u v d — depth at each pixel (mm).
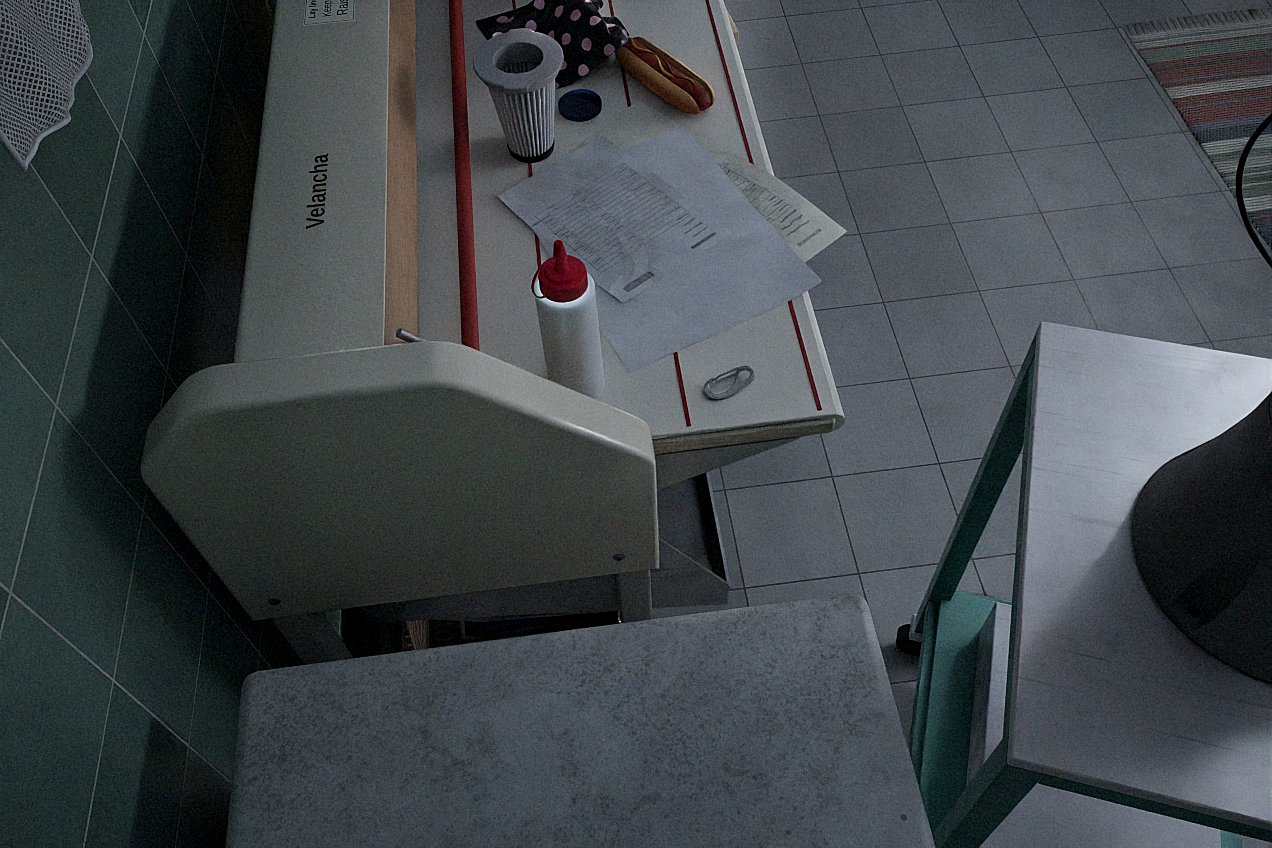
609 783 801
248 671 1101
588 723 828
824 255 2268
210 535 902
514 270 1074
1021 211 2323
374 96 982
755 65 2649
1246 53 2594
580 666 855
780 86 2599
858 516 1897
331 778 810
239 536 909
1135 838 1267
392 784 806
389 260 945
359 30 1042
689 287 1050
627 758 811
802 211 1115
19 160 662
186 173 1098
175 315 1020
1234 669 881
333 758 819
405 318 923
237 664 1072
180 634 942
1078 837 1269
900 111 2529
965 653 1512
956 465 1952
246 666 1097
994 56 2634
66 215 826
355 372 782
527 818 788
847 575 1831
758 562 1851
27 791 680
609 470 897
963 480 1933
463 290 997
